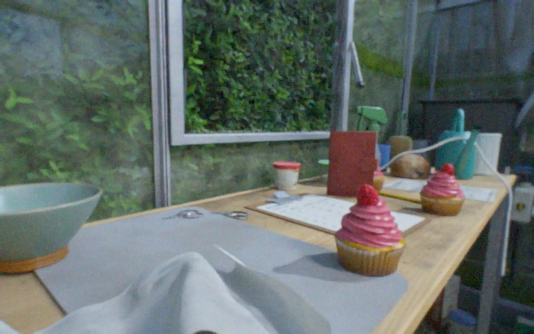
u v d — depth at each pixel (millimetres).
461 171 806
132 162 751
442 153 856
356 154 597
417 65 1943
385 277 280
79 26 644
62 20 611
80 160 654
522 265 1354
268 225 428
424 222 446
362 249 274
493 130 1126
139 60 739
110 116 669
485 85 1736
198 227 403
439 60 1870
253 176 1043
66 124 629
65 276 270
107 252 321
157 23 493
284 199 548
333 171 610
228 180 1000
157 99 512
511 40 1644
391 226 280
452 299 1503
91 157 663
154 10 492
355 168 600
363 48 1493
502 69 1671
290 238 371
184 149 851
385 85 1797
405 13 1902
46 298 243
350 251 282
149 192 800
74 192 348
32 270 286
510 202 731
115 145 722
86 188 346
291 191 647
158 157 525
